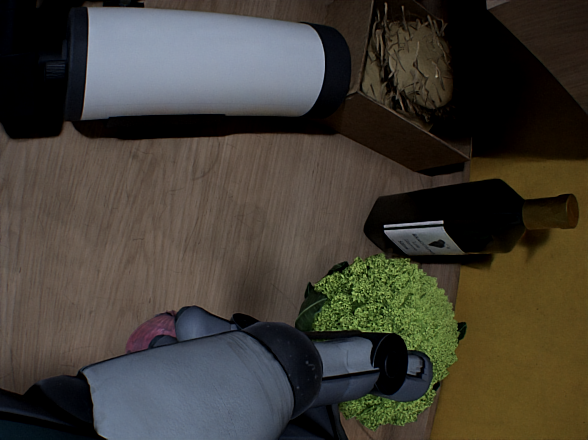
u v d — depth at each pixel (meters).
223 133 0.467
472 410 0.501
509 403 0.461
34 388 0.063
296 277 0.507
